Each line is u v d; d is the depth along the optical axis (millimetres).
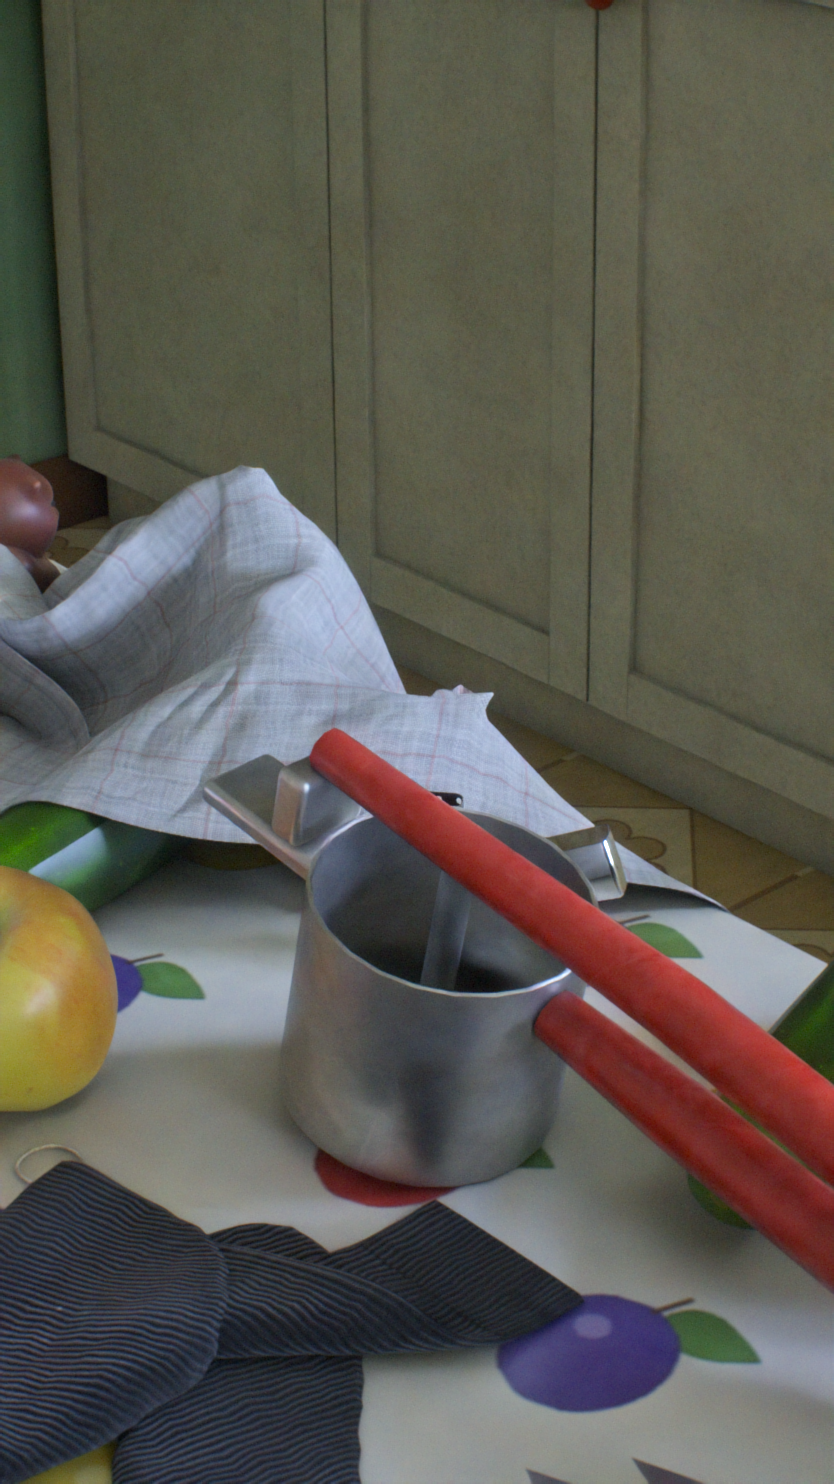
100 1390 687
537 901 746
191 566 1020
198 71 2737
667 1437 692
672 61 2243
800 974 890
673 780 2574
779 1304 740
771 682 2374
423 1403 705
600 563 2485
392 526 2717
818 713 2341
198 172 2788
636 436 2406
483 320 2521
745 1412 700
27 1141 811
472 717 937
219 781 825
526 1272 749
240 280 2788
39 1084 799
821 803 2359
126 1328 706
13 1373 699
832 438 2234
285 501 1007
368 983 751
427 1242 762
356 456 2714
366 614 1014
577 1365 718
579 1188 788
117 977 892
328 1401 702
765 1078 702
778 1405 702
